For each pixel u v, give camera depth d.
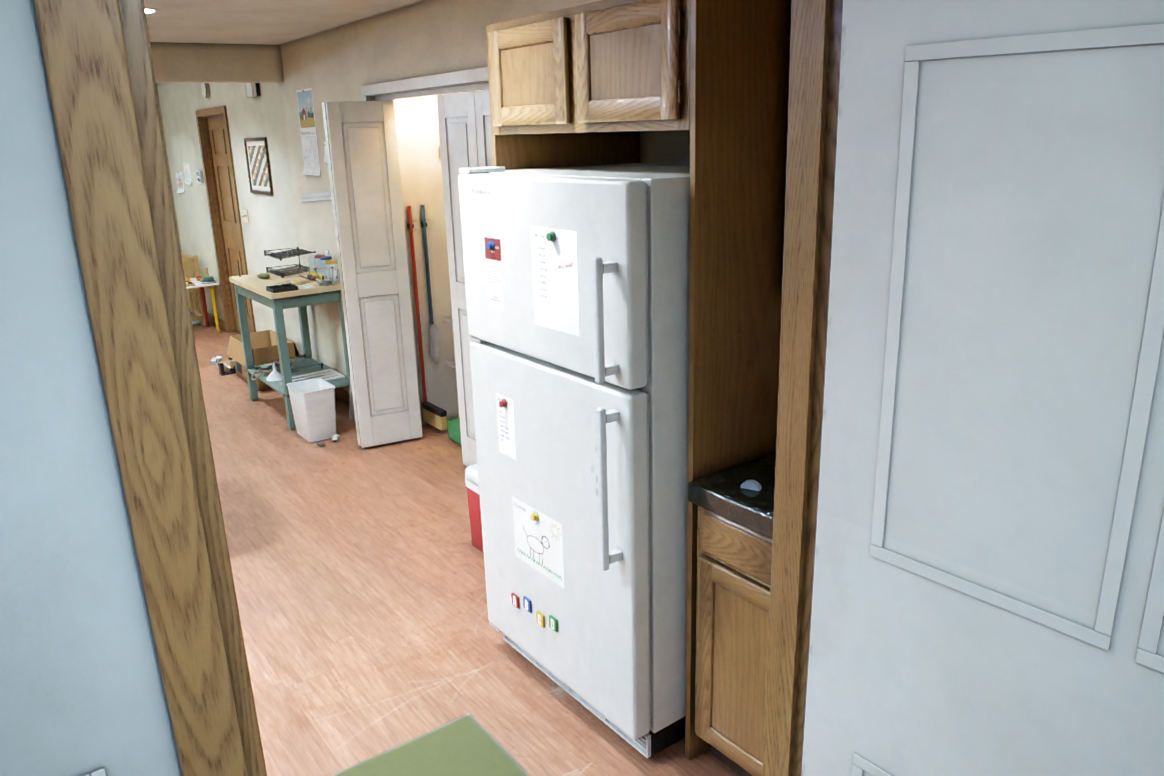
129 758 0.792
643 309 2.131
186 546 0.772
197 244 8.842
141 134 0.691
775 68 2.152
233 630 0.828
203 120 7.880
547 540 2.640
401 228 4.941
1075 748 1.095
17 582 0.705
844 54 1.158
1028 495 1.081
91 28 0.644
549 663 2.786
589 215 2.157
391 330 5.064
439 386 5.588
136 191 0.687
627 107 2.181
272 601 3.492
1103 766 1.070
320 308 6.176
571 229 2.229
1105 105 0.923
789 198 1.348
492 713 2.782
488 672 2.997
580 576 2.526
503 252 2.521
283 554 3.888
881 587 1.288
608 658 2.490
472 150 4.124
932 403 1.161
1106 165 0.935
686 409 2.299
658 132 3.019
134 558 0.758
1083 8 0.920
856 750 1.390
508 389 2.653
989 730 1.190
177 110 8.482
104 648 0.758
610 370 2.165
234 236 7.882
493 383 2.722
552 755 2.585
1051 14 0.946
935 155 1.087
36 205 0.658
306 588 3.588
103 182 0.672
